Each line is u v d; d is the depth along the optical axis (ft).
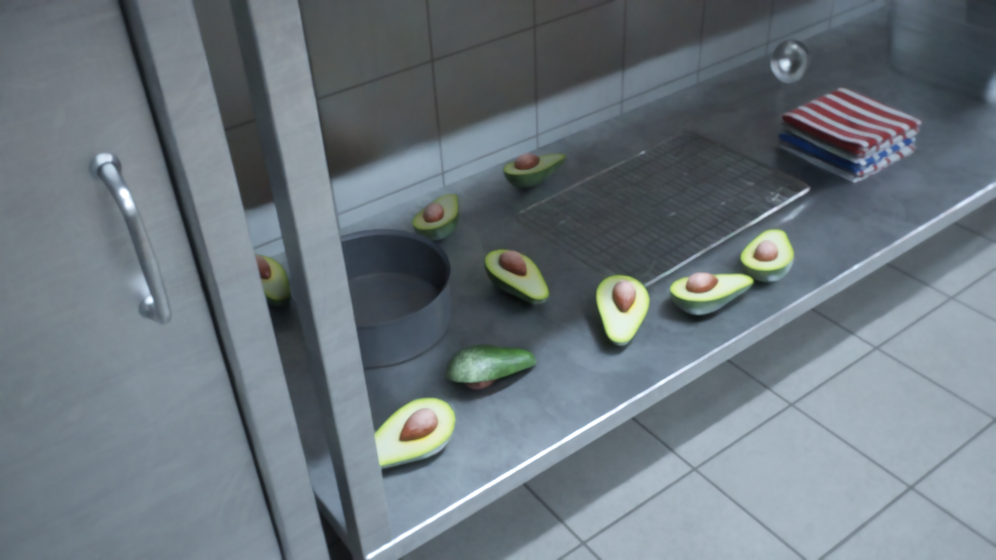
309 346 2.679
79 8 1.896
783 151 5.188
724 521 4.020
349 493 2.972
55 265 2.120
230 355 2.473
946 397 4.546
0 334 2.119
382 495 3.059
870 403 4.537
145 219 2.198
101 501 2.504
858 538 3.921
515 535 4.009
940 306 5.092
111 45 1.967
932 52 6.116
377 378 3.865
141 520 2.617
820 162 5.044
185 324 2.400
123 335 2.308
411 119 4.862
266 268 4.271
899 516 4.000
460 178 5.258
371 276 4.419
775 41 6.389
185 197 2.177
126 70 2.010
